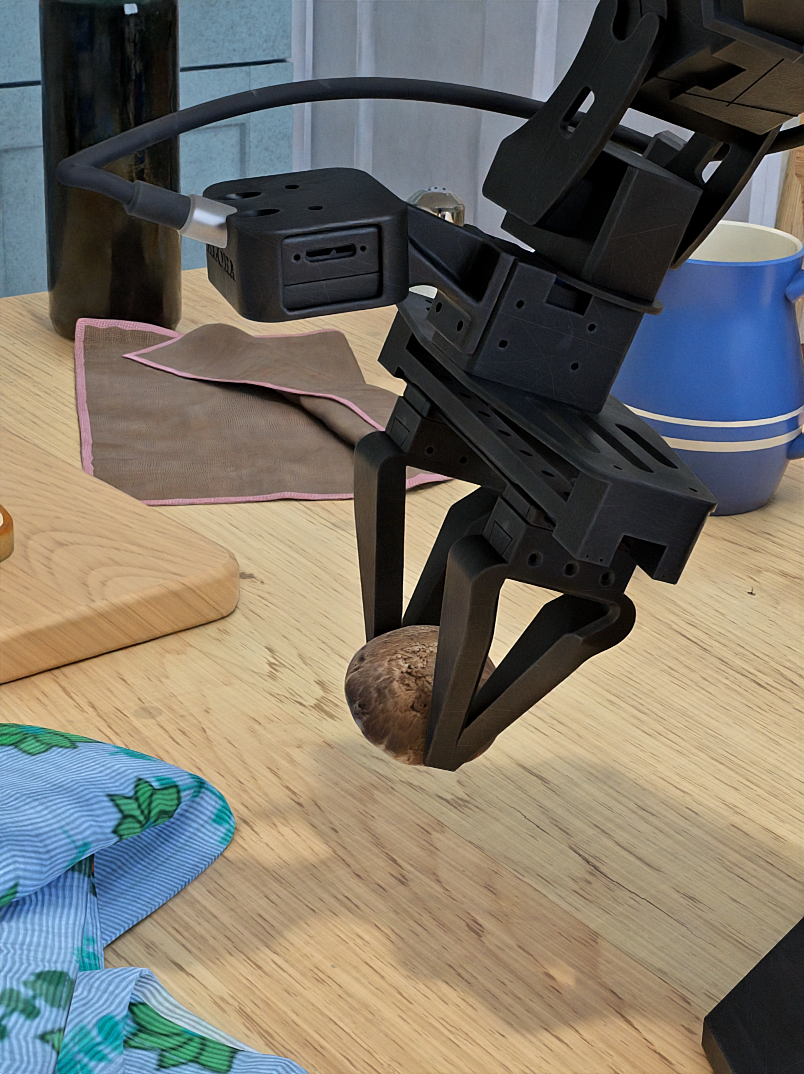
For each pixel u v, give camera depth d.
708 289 0.932
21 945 0.604
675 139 0.634
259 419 1.074
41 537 0.870
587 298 0.594
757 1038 0.588
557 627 0.604
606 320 0.597
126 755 0.691
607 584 0.592
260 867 0.681
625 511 0.552
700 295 0.934
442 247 0.584
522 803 0.725
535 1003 0.617
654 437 0.610
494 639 0.845
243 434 1.053
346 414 1.059
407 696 0.626
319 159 3.091
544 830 0.708
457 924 0.654
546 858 0.692
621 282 0.597
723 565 0.922
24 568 0.841
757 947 0.648
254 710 0.782
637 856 0.695
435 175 2.900
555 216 0.591
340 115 3.026
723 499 0.967
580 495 0.557
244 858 0.686
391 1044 0.597
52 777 0.662
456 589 0.589
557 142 0.587
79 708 0.779
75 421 1.067
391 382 1.140
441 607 0.666
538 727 0.776
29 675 0.803
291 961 0.633
